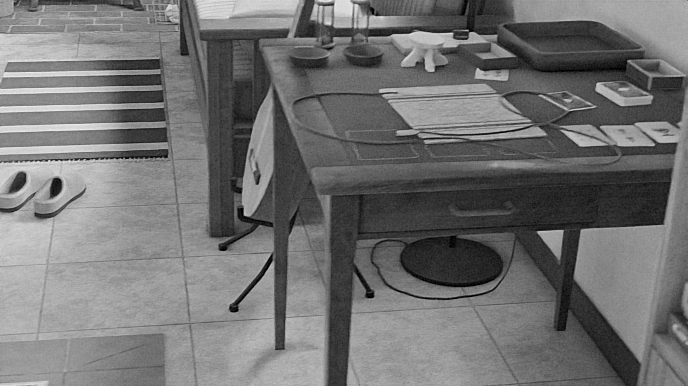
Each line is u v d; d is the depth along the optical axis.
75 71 4.410
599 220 1.744
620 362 2.469
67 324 2.610
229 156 2.980
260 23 2.878
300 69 2.098
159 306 2.704
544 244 2.924
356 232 1.659
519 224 1.718
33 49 4.701
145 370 2.432
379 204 1.659
